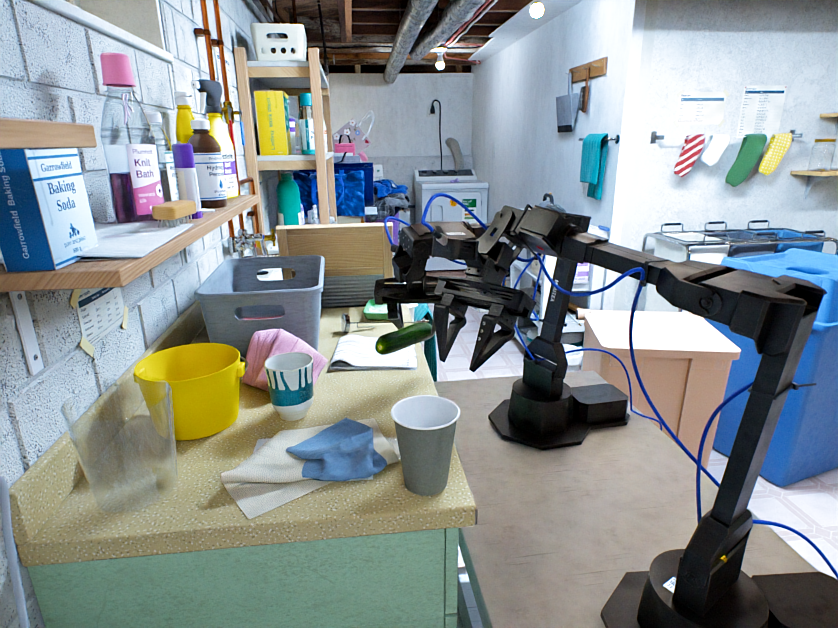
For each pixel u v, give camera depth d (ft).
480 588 2.364
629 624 2.142
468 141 20.064
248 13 7.481
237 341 3.615
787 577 2.175
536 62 12.750
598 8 9.496
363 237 4.689
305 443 2.657
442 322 2.399
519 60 14.005
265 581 2.231
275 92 6.705
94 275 1.792
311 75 6.482
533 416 3.524
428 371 3.507
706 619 1.884
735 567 1.995
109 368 2.861
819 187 9.628
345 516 2.155
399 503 2.227
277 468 2.403
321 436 2.717
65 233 1.859
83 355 2.600
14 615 2.034
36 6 2.374
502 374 10.311
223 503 2.242
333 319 4.572
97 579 2.132
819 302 1.598
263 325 3.597
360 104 19.222
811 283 1.650
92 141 1.446
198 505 2.232
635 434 3.578
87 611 2.175
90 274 1.790
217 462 2.533
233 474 2.282
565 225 2.162
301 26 6.518
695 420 5.948
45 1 2.384
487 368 10.593
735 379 7.171
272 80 7.922
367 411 2.995
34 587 2.110
